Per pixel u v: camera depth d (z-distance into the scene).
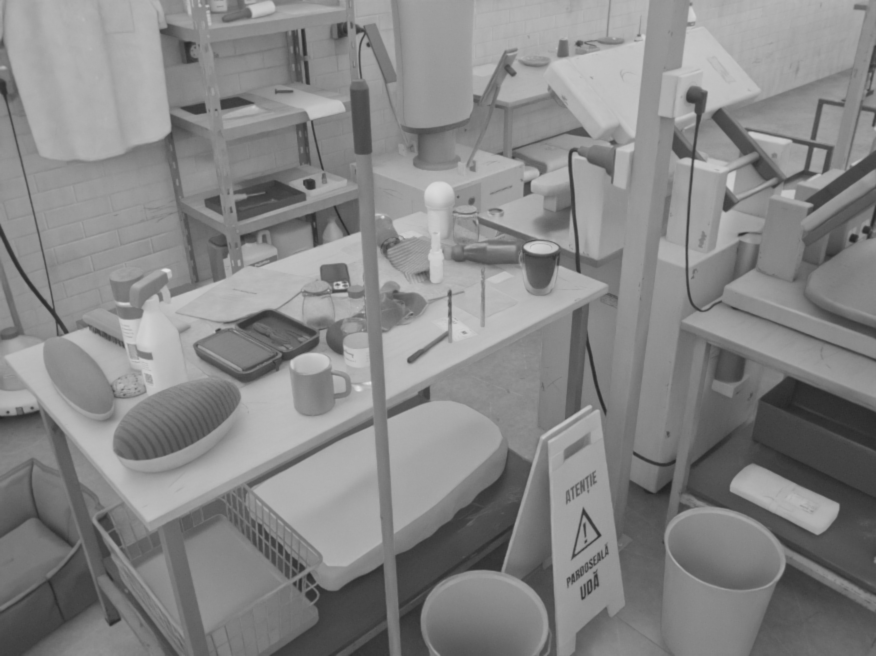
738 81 2.451
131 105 2.908
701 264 2.153
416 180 3.458
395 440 2.310
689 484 2.236
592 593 2.029
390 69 3.691
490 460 2.254
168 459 1.354
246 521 2.055
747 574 2.033
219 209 3.248
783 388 2.458
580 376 2.107
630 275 1.925
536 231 2.271
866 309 1.757
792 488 2.181
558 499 1.857
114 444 1.358
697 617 1.884
